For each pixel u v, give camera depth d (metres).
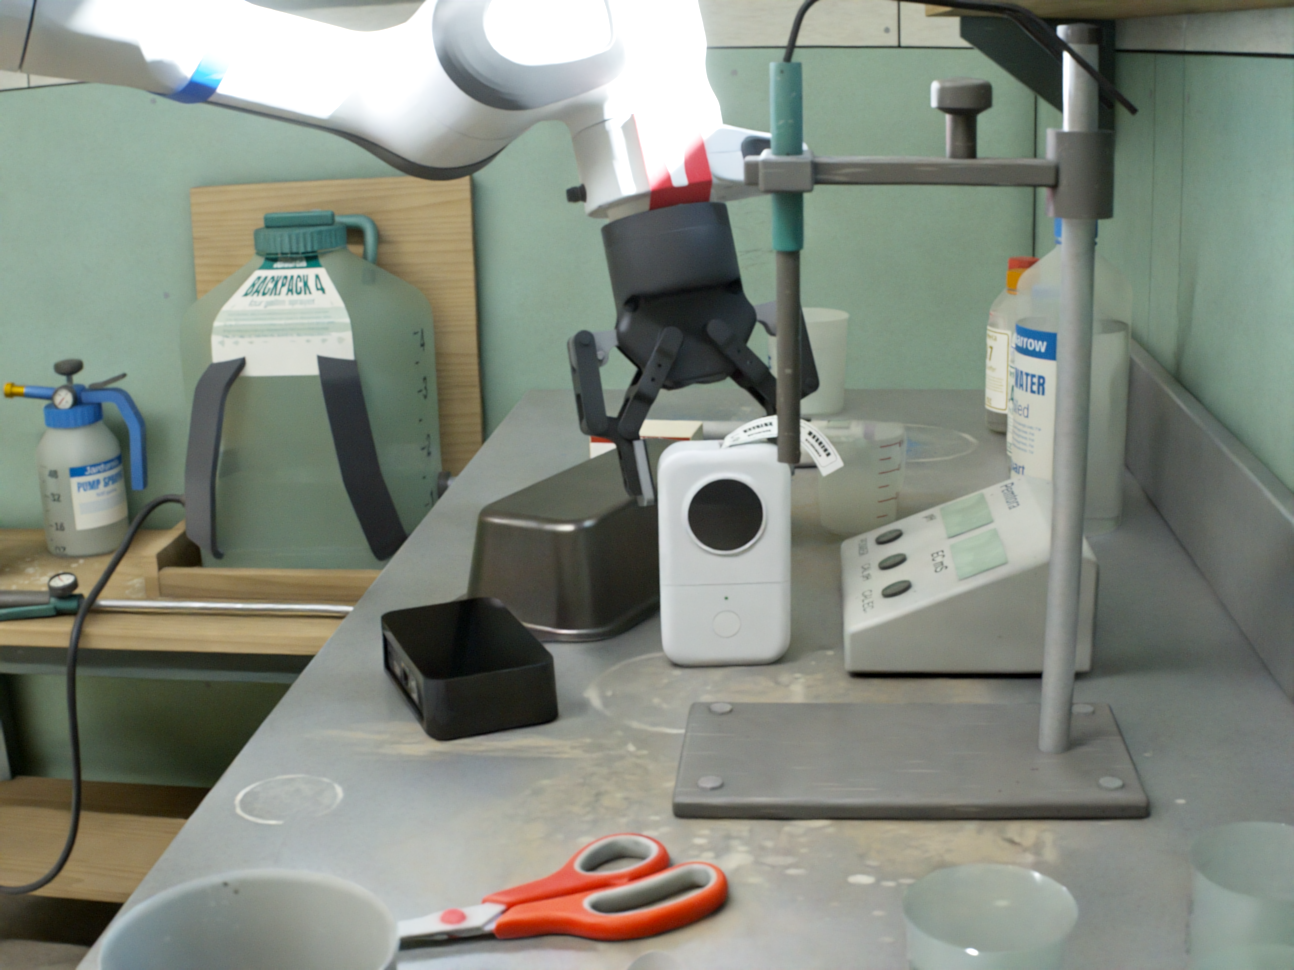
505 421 1.560
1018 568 0.889
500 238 2.111
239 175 2.108
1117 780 0.748
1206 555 1.067
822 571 1.105
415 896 0.685
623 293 0.901
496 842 0.734
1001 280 2.080
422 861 0.716
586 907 0.654
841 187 2.060
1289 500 0.900
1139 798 0.736
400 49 0.873
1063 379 0.734
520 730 0.857
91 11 0.722
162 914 0.479
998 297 2.087
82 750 2.391
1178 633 0.974
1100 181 0.697
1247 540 0.960
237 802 0.772
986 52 1.463
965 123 0.701
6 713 2.341
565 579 0.989
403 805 0.771
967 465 1.370
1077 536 0.753
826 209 2.070
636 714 0.876
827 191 2.063
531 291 2.130
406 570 1.122
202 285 2.133
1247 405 1.029
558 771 0.807
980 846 0.721
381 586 1.089
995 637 0.900
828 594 1.059
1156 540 1.157
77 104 2.092
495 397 2.176
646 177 0.876
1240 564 0.977
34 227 2.148
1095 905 0.665
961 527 0.988
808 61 2.014
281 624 1.878
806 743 0.807
